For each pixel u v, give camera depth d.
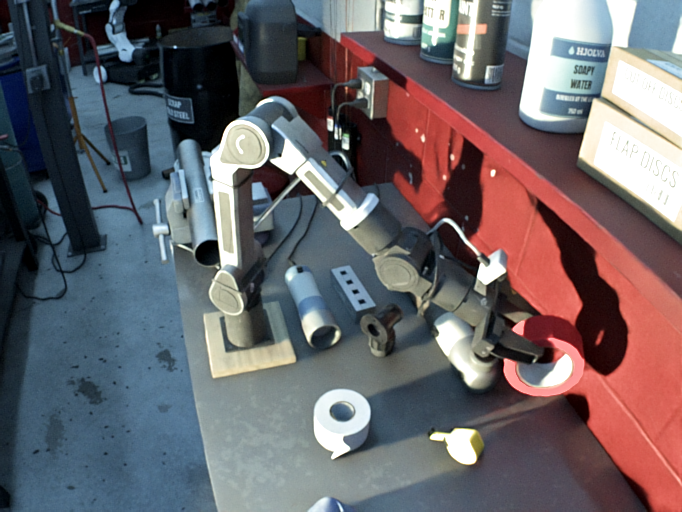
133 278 2.404
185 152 1.186
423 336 0.922
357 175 1.634
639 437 0.635
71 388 1.850
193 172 1.099
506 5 0.535
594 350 0.721
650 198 0.366
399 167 1.309
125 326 2.143
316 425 0.727
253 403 0.798
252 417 0.776
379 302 0.994
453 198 1.072
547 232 0.791
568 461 0.702
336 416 0.765
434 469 0.705
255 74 1.640
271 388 0.823
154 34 5.689
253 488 0.676
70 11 5.118
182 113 3.028
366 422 0.716
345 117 1.575
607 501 0.638
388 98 1.284
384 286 1.032
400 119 1.243
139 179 3.188
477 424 0.767
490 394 0.815
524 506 0.647
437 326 0.881
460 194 1.040
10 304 1.918
